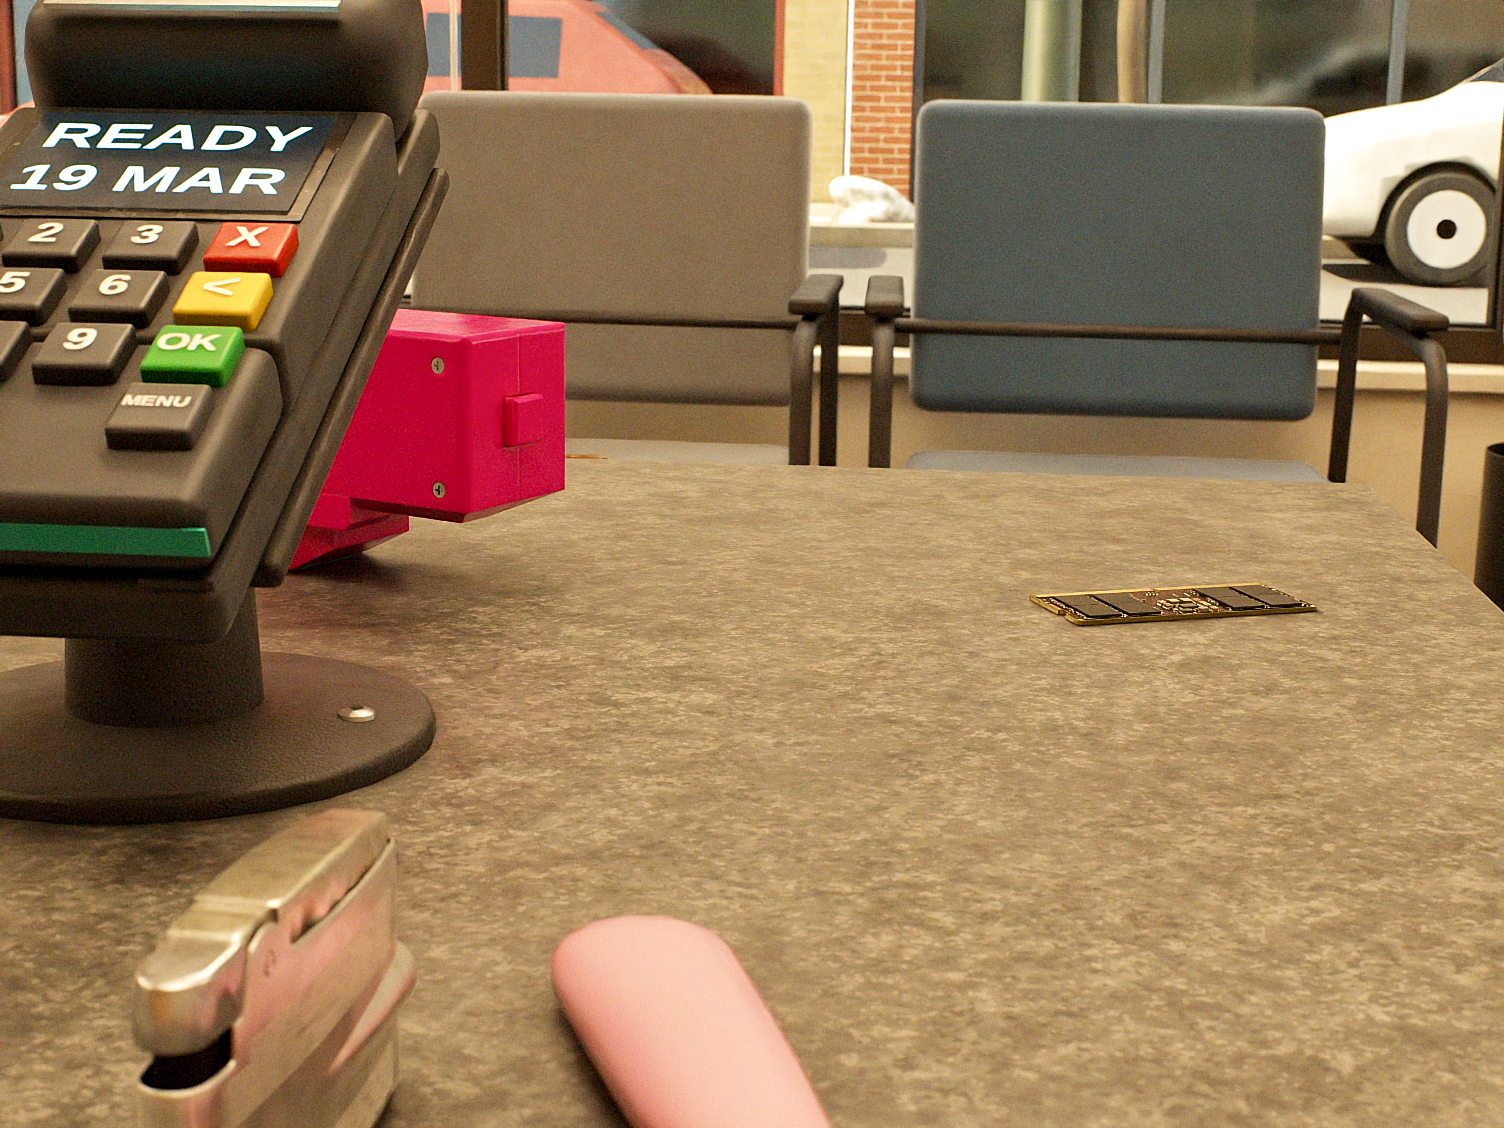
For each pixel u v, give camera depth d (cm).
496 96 260.8
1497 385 264.6
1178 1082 30.8
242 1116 24.2
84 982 33.4
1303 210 253.8
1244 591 60.1
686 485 75.4
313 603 57.7
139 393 36.6
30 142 45.0
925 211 256.8
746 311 258.8
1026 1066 31.2
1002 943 35.7
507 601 58.3
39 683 47.2
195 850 39.2
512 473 58.3
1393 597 60.7
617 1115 29.5
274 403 38.5
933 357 257.4
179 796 40.7
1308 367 255.1
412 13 47.8
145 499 34.9
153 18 46.0
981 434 273.2
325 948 26.2
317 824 27.9
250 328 38.9
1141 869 39.2
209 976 23.3
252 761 42.4
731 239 258.5
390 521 62.2
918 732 47.2
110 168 44.0
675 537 66.8
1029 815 42.0
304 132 45.1
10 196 43.1
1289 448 270.5
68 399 37.2
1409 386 265.5
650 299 259.8
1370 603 59.9
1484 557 253.3
